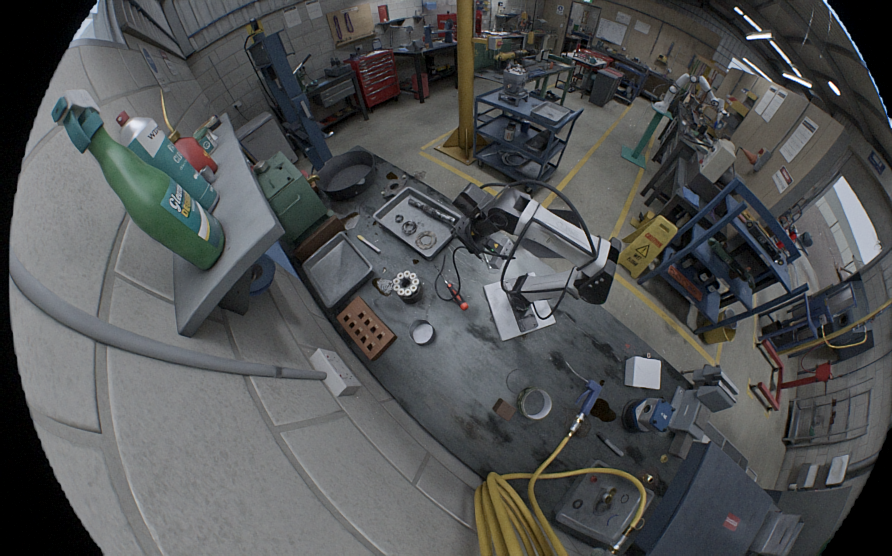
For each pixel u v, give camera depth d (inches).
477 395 25.57
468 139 96.64
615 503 17.55
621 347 27.49
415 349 28.16
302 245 31.55
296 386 11.99
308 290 33.21
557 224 14.96
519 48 152.24
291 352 14.81
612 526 15.88
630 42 137.47
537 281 22.75
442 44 108.46
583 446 21.96
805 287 18.27
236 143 12.79
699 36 79.41
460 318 30.02
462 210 18.52
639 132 124.29
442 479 15.79
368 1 75.66
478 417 24.35
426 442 21.36
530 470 21.11
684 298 66.57
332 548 4.13
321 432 10.35
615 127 123.36
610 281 13.69
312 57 82.21
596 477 19.67
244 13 36.70
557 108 65.07
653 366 23.49
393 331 29.20
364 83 106.46
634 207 87.04
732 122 52.19
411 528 7.90
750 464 30.15
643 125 131.77
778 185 24.55
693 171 51.78
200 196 7.74
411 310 30.53
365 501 7.87
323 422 11.41
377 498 8.68
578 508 17.92
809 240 48.59
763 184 31.46
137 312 3.64
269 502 4.10
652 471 18.87
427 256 32.18
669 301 66.33
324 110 112.47
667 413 18.39
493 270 33.19
